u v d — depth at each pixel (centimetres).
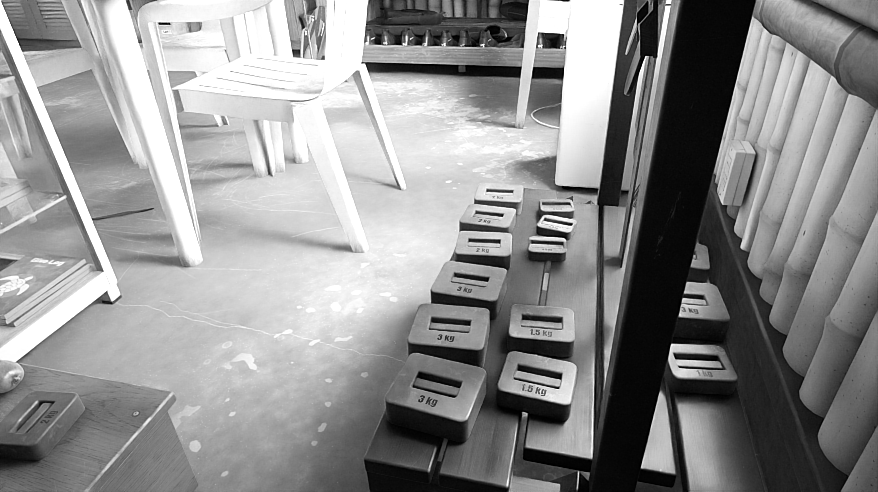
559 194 177.1
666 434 59.9
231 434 99.1
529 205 106.7
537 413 62.4
